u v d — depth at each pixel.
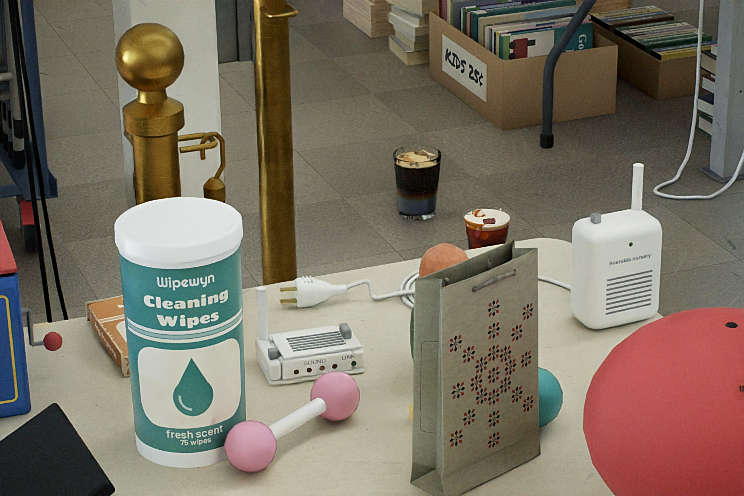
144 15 2.139
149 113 1.953
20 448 1.334
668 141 4.358
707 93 4.658
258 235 3.895
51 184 3.797
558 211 3.989
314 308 1.866
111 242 3.873
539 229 3.903
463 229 3.908
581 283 1.799
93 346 1.797
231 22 2.206
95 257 3.805
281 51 2.489
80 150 4.359
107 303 1.835
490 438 1.545
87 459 1.288
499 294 1.504
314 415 1.625
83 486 1.266
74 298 3.630
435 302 1.484
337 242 3.856
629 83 4.735
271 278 2.619
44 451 1.318
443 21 4.667
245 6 2.205
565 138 4.386
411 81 4.773
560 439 1.622
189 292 1.521
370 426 1.648
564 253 1.979
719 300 3.582
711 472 1.348
